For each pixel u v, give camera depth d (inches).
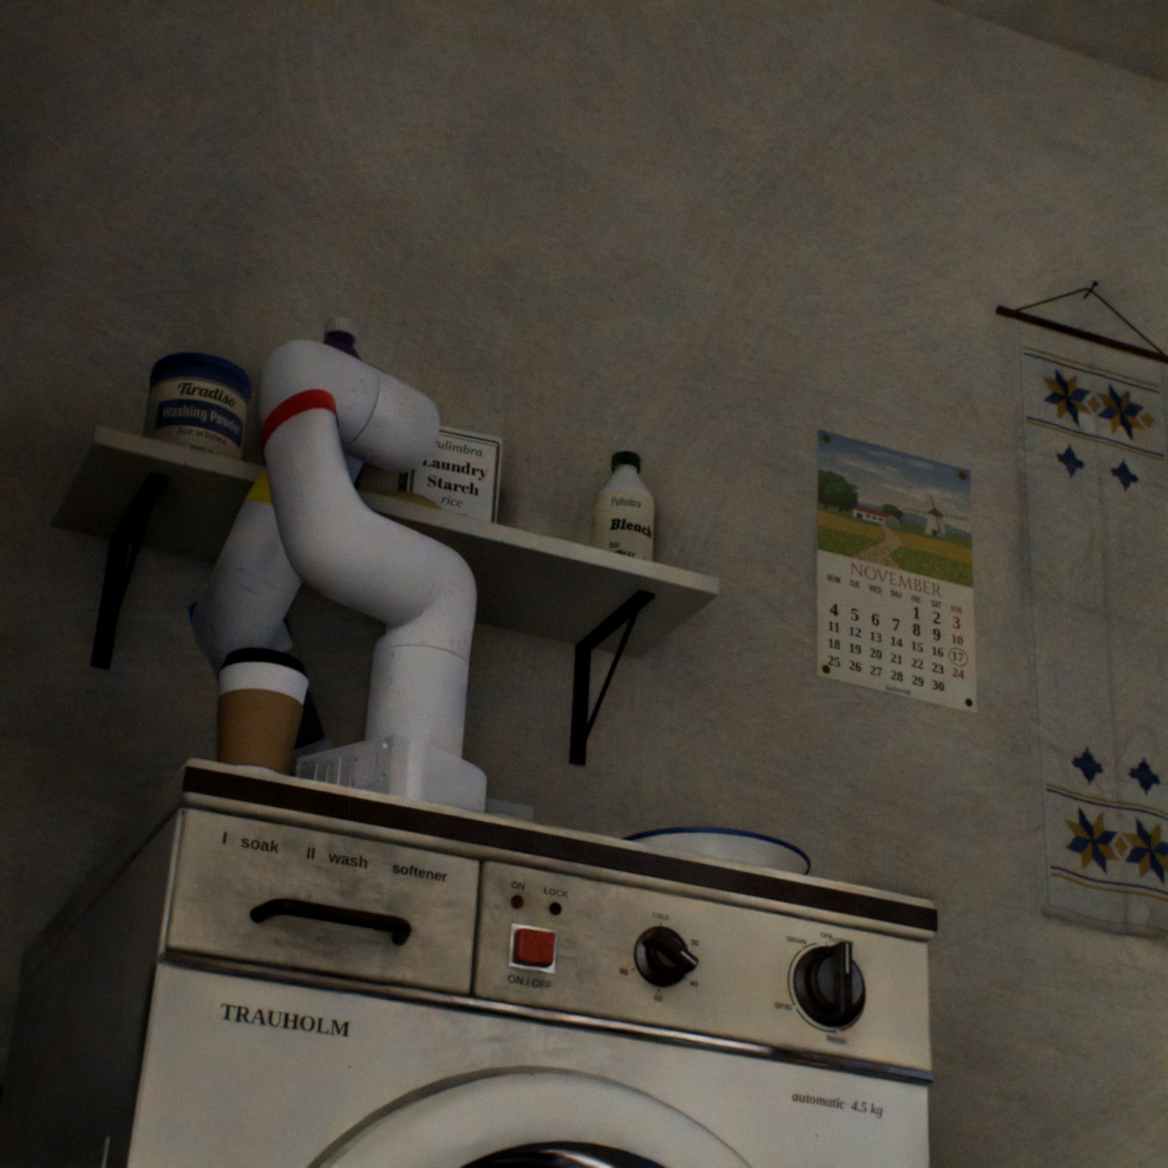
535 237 102.10
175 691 86.15
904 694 101.13
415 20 103.82
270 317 94.38
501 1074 59.51
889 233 111.79
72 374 89.42
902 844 98.10
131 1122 55.17
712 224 107.01
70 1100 63.08
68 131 93.60
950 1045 95.23
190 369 85.04
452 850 60.83
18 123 92.73
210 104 97.16
